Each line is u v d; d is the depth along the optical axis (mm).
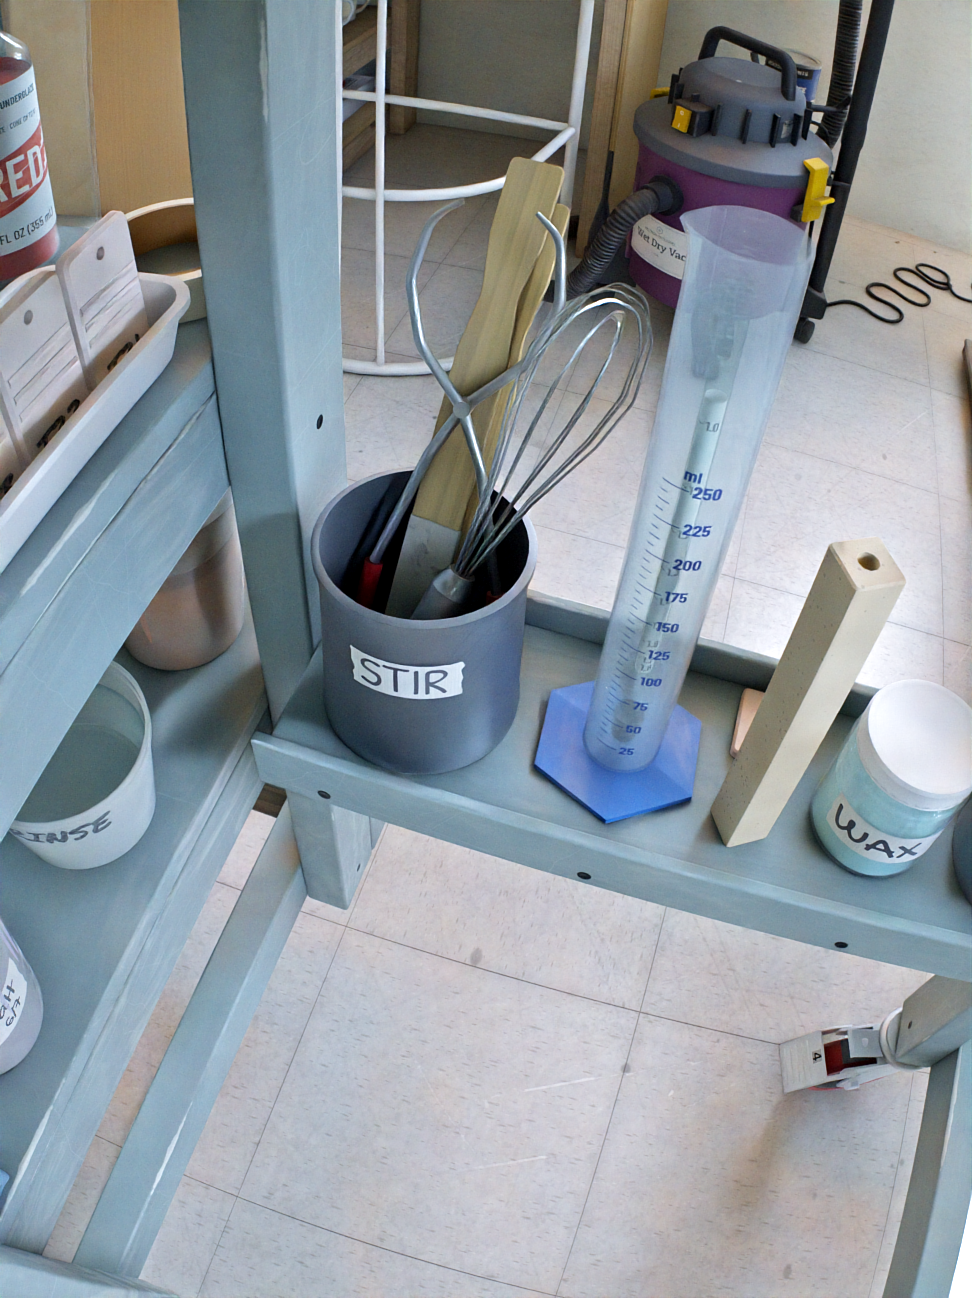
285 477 483
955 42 1655
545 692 576
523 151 2139
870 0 1658
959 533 1416
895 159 1930
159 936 564
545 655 593
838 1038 938
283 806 866
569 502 1398
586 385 1568
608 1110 892
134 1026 554
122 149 1773
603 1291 775
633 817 529
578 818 527
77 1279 437
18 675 360
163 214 492
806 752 454
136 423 411
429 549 514
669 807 533
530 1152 863
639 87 1718
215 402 459
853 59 1353
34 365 356
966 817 517
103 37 1602
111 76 1661
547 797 534
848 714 577
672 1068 920
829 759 556
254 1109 873
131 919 535
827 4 1702
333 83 375
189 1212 801
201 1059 719
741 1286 775
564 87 2060
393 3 1908
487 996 962
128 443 403
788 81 1279
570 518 1378
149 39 1591
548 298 1619
